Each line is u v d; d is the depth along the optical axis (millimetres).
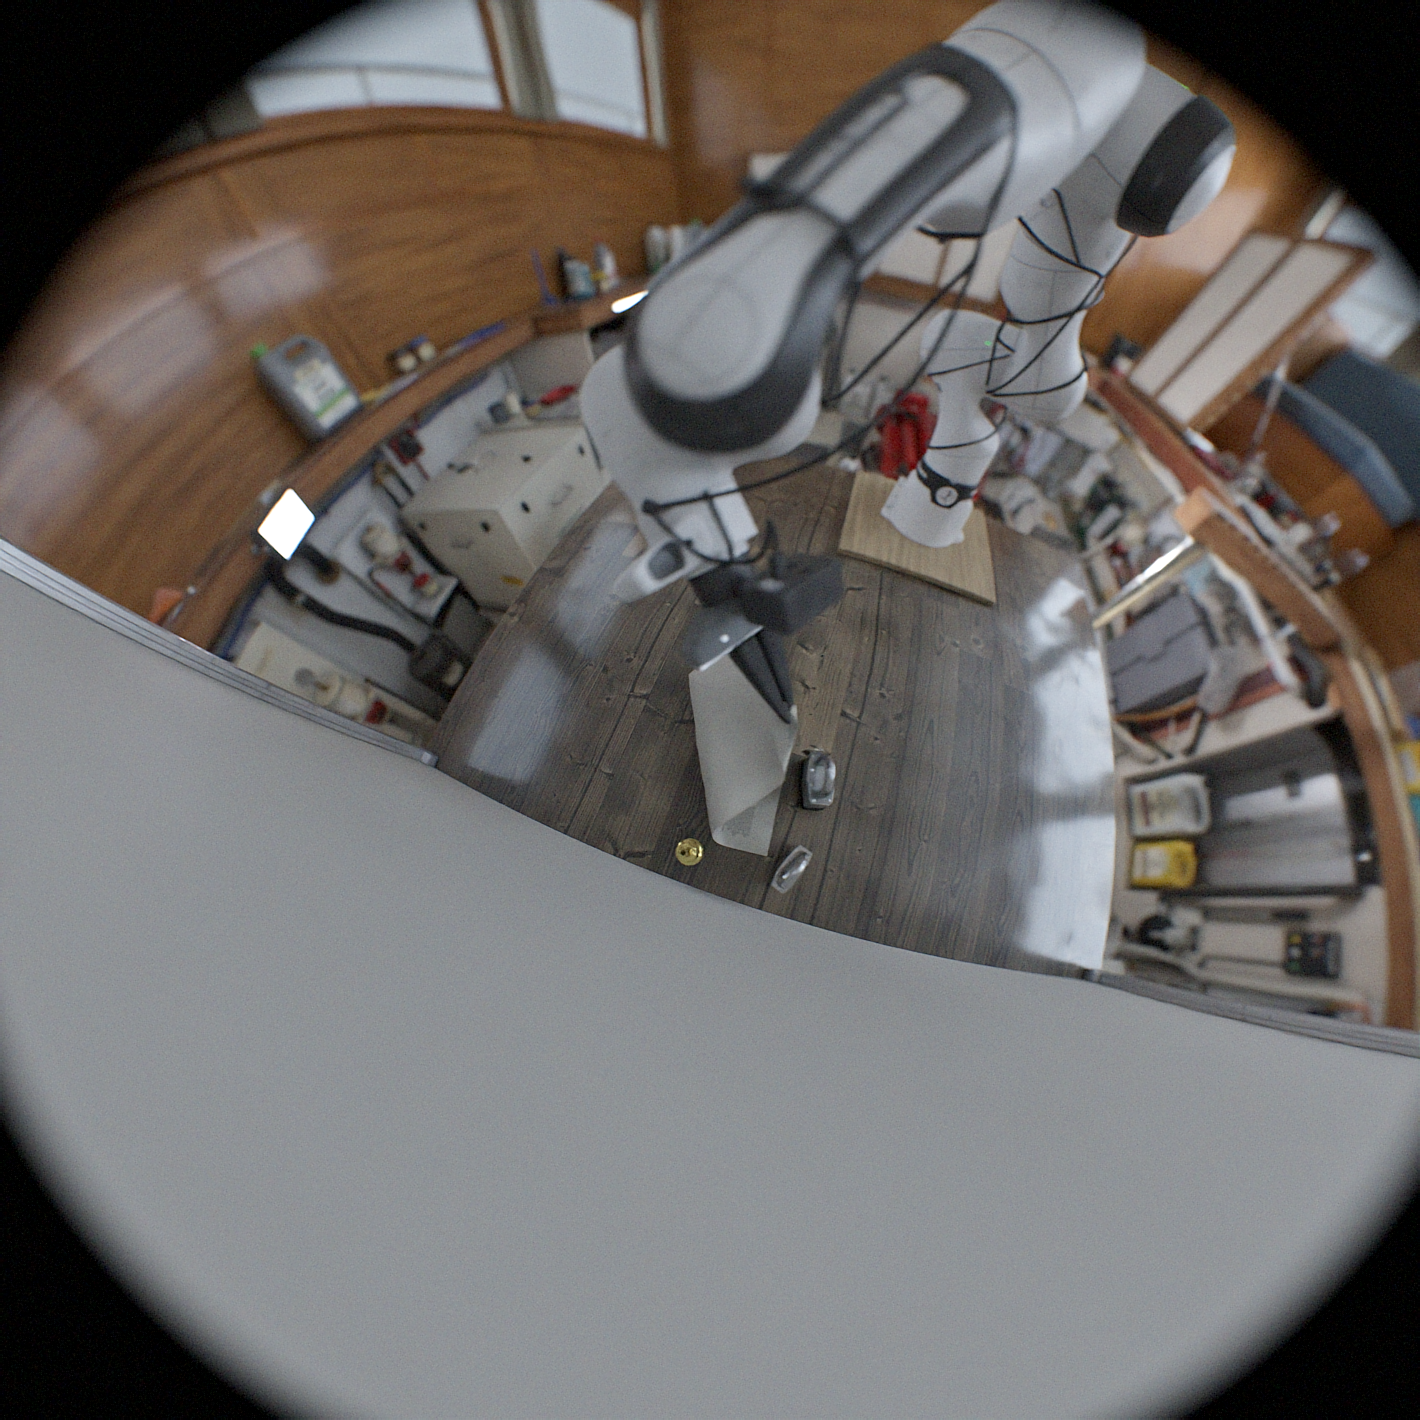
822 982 181
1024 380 268
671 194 931
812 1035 110
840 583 233
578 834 430
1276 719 478
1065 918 367
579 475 1016
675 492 214
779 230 66
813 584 214
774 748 395
